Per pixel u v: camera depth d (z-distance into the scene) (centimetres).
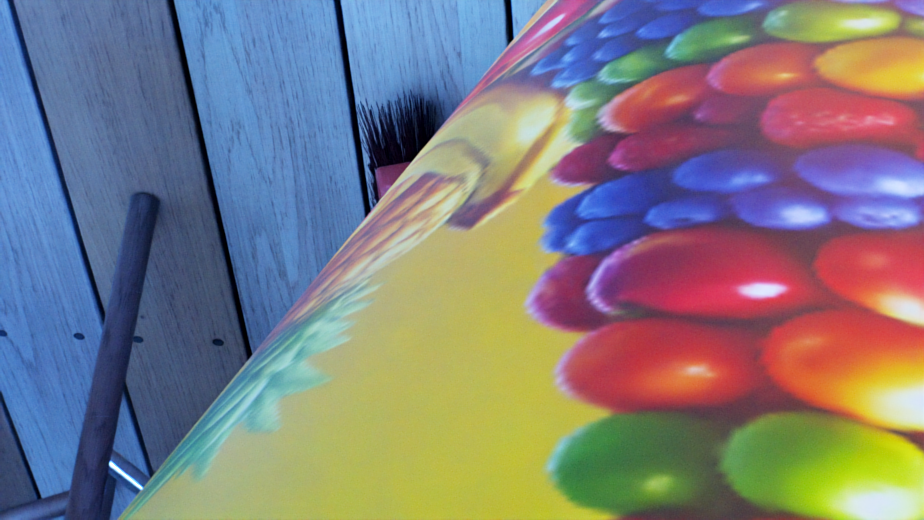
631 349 9.0
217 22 193.9
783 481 8.1
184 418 241.7
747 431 8.4
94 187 212.7
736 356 8.9
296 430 9.4
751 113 10.9
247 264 219.8
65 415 243.4
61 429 245.6
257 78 199.0
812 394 8.6
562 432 8.5
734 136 10.7
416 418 8.9
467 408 8.9
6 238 220.0
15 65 200.3
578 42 12.9
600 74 12.0
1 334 232.7
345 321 10.4
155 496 9.9
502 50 193.8
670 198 10.2
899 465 8.2
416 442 8.7
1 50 198.9
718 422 8.5
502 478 8.3
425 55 195.1
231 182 210.4
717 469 8.2
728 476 8.1
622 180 10.5
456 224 10.9
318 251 217.3
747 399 8.6
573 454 8.4
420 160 13.0
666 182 10.4
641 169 10.6
